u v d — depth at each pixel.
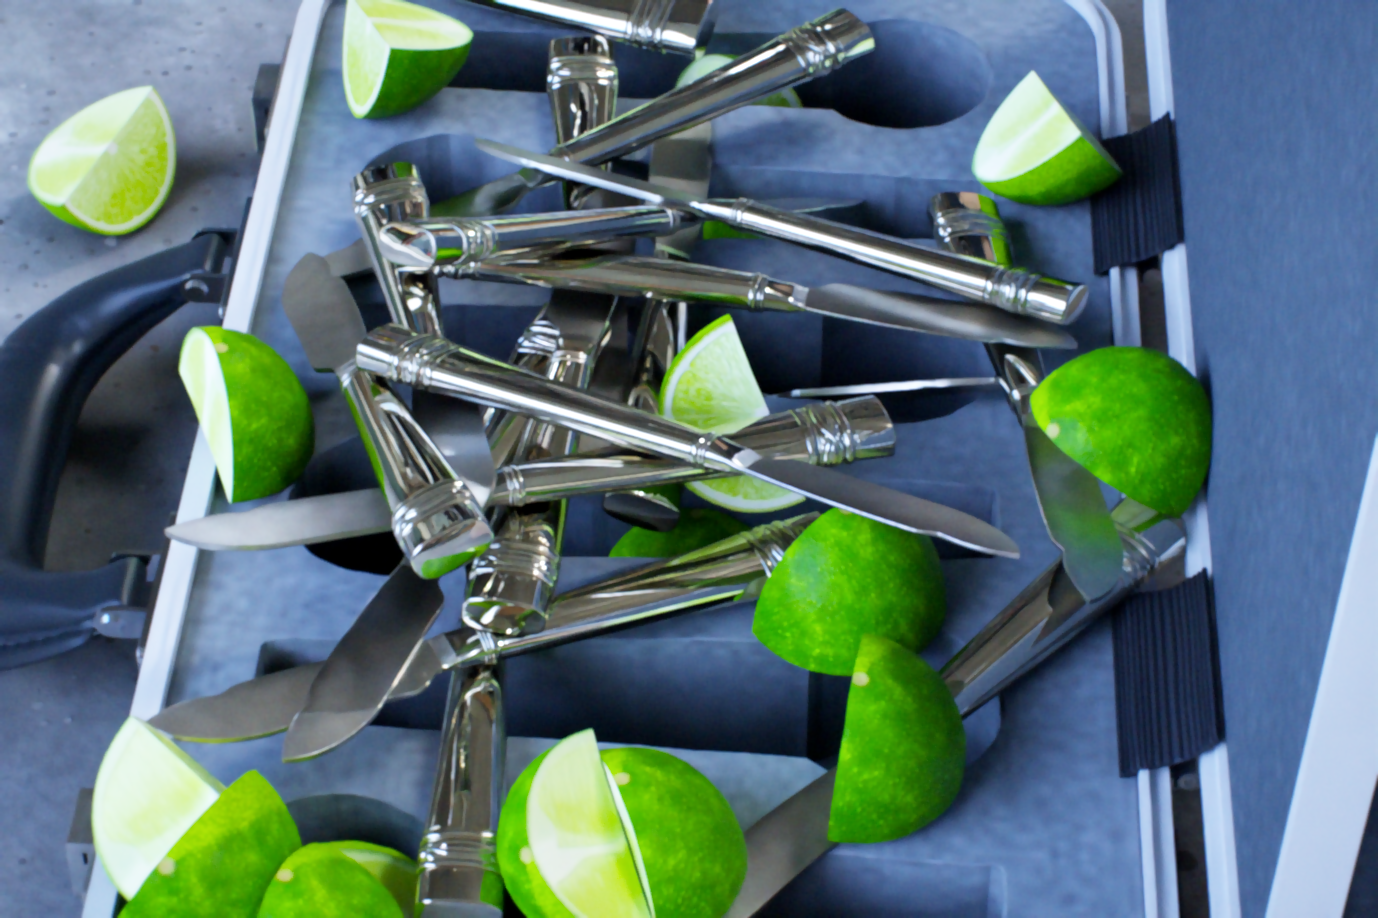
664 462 0.827
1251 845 0.741
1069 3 1.029
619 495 0.851
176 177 1.053
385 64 0.957
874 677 0.771
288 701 0.791
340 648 0.803
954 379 0.884
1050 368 0.906
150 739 0.760
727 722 0.851
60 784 0.869
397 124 0.985
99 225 1.019
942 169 0.969
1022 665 0.814
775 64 0.957
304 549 0.855
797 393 0.897
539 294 0.929
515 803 0.750
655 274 0.887
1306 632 0.687
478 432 0.836
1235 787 0.769
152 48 1.103
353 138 0.980
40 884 0.844
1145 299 1.009
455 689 0.808
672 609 0.824
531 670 0.839
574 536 0.899
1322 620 0.669
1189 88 0.934
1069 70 1.004
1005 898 0.772
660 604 0.823
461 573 0.849
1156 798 0.792
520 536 0.818
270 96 0.993
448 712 0.803
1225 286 0.837
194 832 0.730
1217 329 0.847
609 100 0.978
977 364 0.930
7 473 0.907
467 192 0.946
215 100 1.082
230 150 1.063
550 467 0.824
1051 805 0.792
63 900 0.841
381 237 0.849
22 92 1.086
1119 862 0.779
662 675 0.840
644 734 0.854
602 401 0.830
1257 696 0.746
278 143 0.976
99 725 0.884
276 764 0.802
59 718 0.886
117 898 0.770
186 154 1.062
